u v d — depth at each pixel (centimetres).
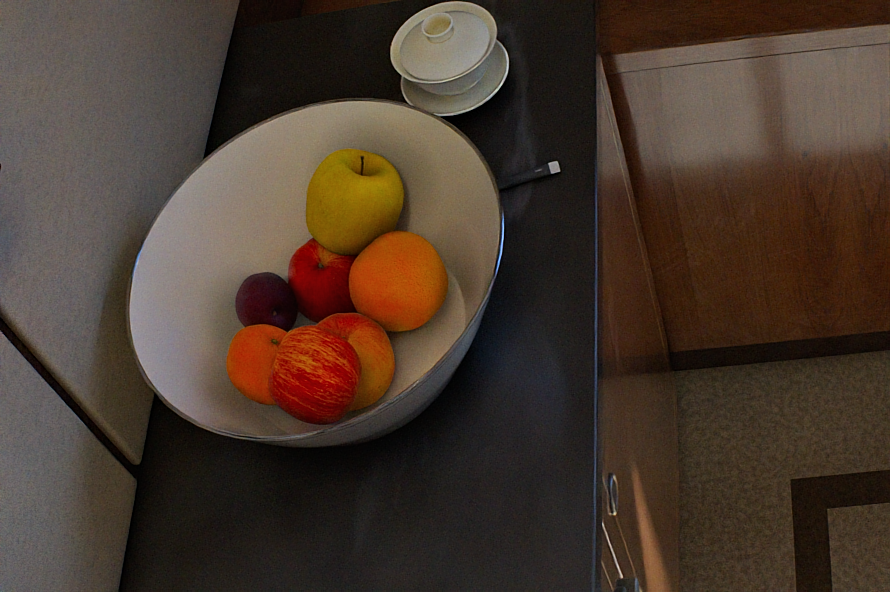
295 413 93.4
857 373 187.4
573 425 97.8
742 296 174.2
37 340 91.4
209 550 100.0
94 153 102.0
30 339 90.7
